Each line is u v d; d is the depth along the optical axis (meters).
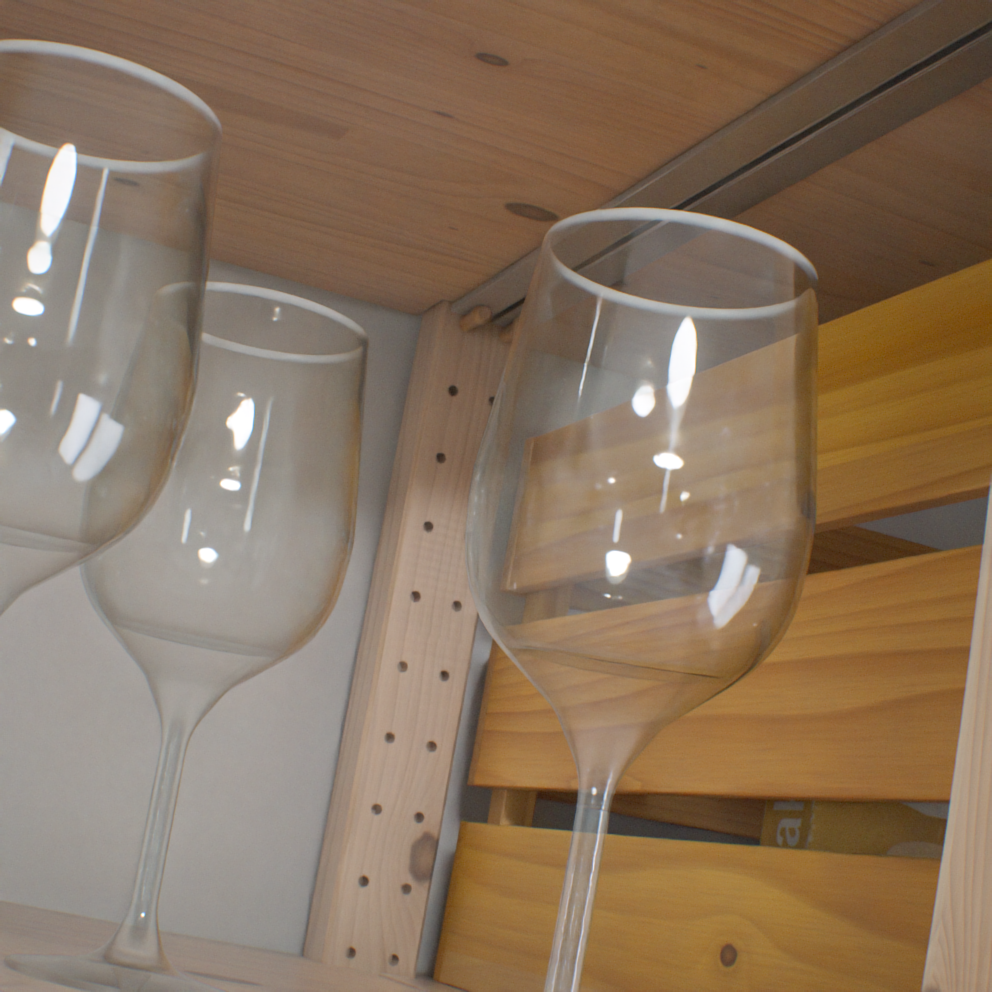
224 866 0.815
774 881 0.557
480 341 0.842
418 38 0.573
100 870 0.795
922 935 0.480
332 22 0.572
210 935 0.809
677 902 0.610
